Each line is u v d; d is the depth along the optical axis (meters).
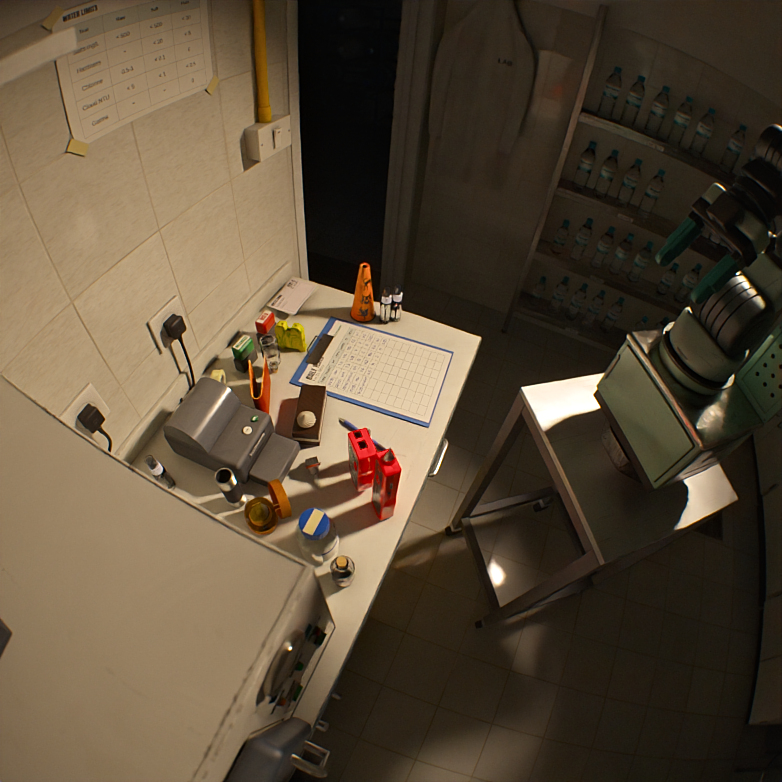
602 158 1.593
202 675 0.254
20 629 0.242
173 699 0.239
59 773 0.175
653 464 0.691
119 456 0.730
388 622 1.417
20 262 0.420
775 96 0.973
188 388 0.885
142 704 0.232
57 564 0.284
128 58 0.418
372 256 2.713
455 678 1.305
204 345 0.909
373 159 3.737
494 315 2.448
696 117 1.256
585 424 0.875
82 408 0.610
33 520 0.302
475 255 2.260
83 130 0.420
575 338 2.383
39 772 0.167
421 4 1.229
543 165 1.738
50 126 0.370
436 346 1.024
